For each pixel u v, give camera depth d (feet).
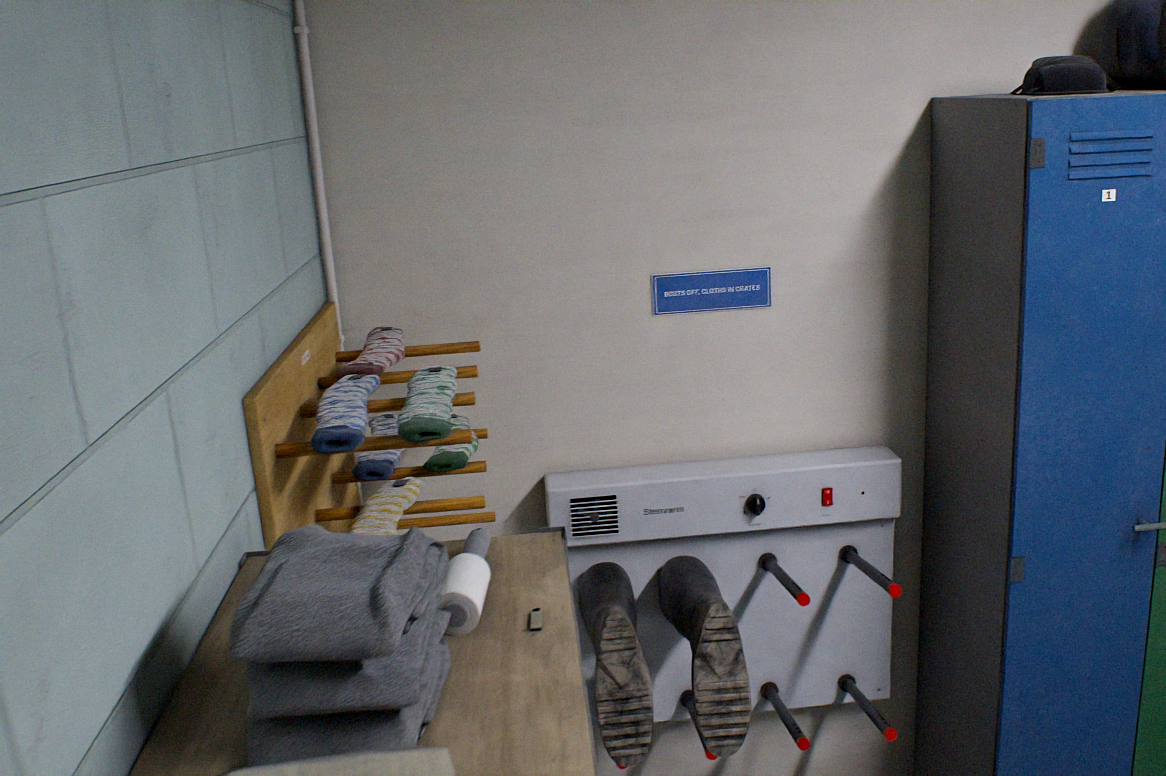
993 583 6.892
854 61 7.198
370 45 6.952
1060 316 6.215
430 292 7.405
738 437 7.844
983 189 6.590
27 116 2.759
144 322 3.549
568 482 7.563
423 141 7.137
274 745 3.018
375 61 6.980
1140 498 6.566
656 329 7.588
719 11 7.052
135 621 3.252
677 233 7.420
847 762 8.650
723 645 6.473
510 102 7.111
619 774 8.522
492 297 7.445
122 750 3.056
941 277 7.377
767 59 7.155
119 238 3.373
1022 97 6.049
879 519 7.839
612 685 6.464
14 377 2.591
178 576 3.686
